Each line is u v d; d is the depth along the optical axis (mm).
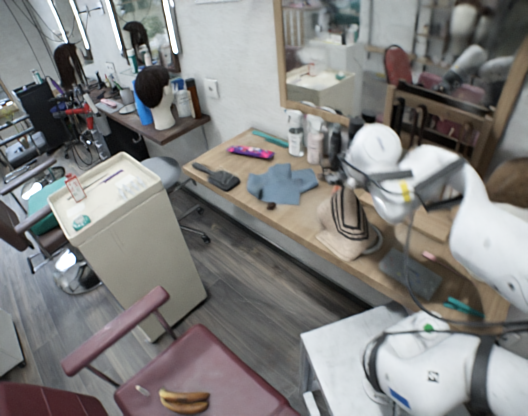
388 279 740
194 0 1147
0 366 1253
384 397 631
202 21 1206
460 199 422
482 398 303
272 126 1300
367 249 804
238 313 1603
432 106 706
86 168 2905
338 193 756
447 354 362
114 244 1038
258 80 1197
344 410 634
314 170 1107
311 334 798
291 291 1680
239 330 1527
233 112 1435
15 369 1359
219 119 1549
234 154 1233
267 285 1723
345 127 1036
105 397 1258
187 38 1345
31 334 1519
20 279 1849
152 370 935
